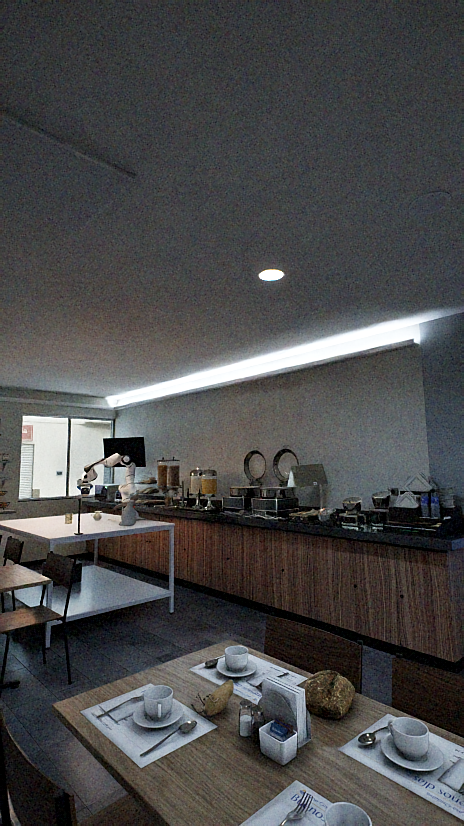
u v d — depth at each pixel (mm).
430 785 1031
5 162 1829
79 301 3401
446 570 3209
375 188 2068
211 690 1470
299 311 3684
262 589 4505
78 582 4953
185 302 3448
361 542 3723
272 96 1549
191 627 4152
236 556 4820
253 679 1533
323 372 4788
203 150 1804
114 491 7272
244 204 2175
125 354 4995
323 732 1234
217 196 2108
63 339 4389
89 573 5368
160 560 5880
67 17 1277
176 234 2444
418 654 3363
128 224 2339
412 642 3353
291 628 1881
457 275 3034
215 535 5101
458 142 1787
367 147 1803
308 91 1532
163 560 5829
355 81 1496
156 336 4327
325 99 1566
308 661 1792
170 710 1323
